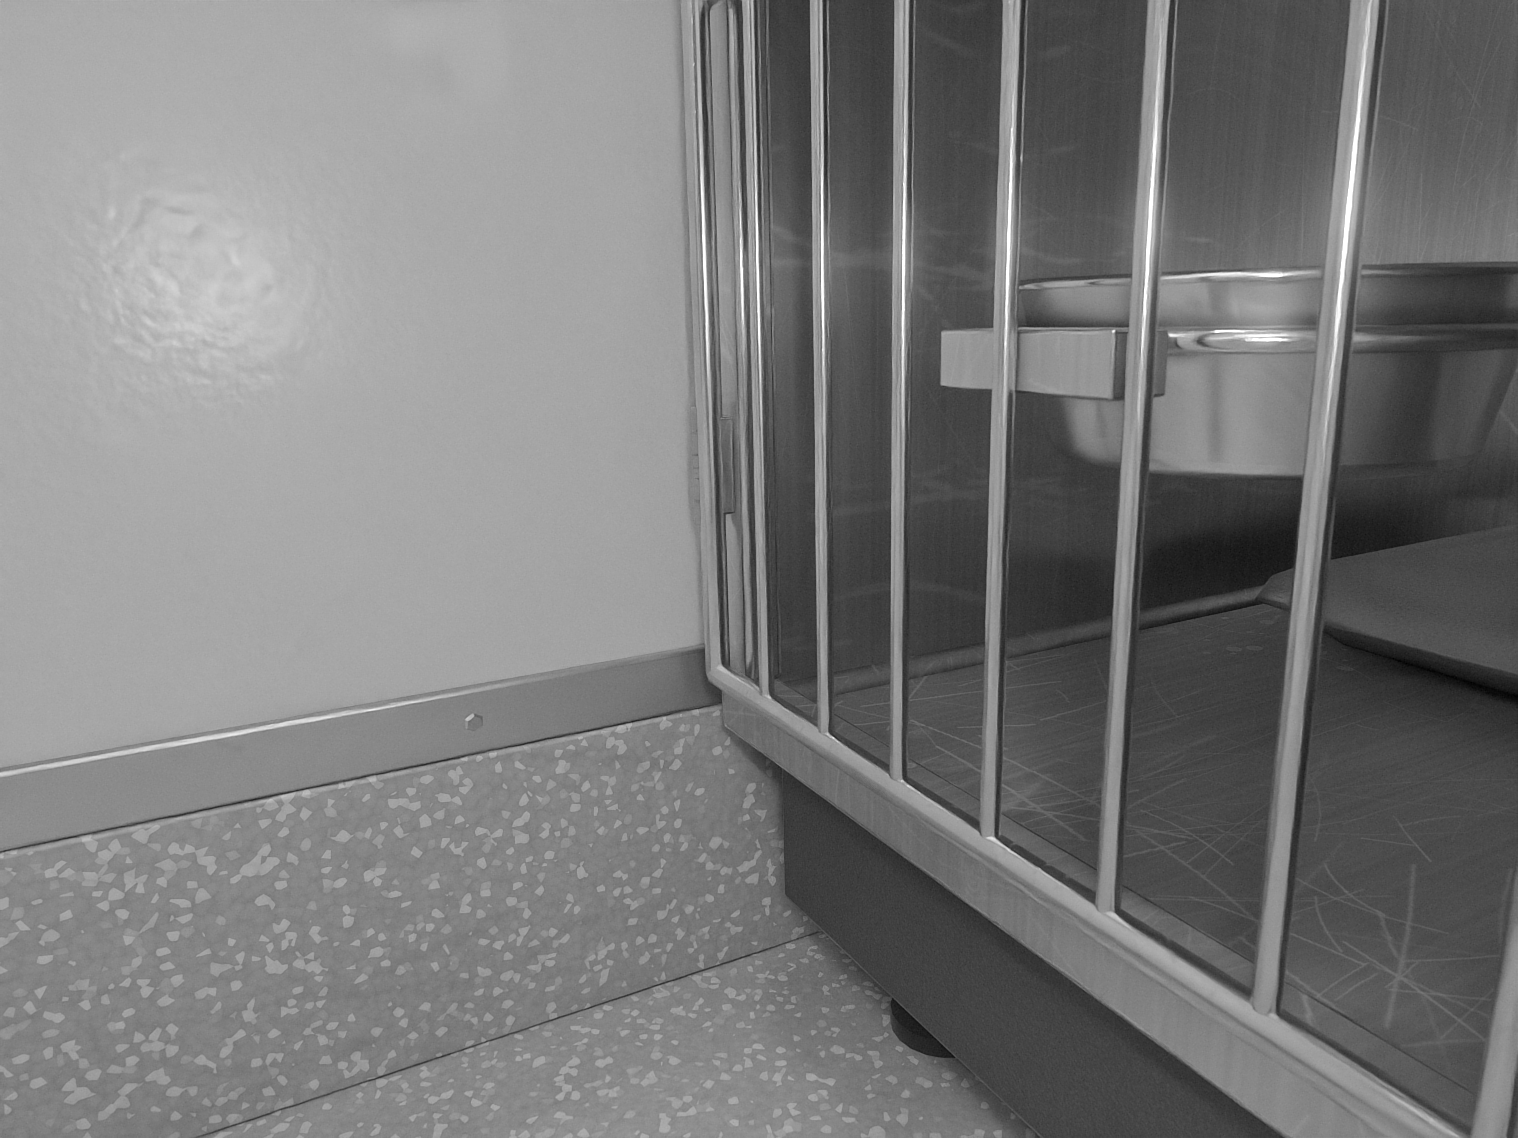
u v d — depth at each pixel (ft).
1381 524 2.017
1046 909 0.898
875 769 1.046
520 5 1.249
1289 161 1.705
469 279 1.284
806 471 1.393
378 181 1.215
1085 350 0.754
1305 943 0.868
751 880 1.638
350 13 1.169
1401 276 0.706
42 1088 1.220
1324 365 0.577
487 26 1.237
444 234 1.260
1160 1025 0.798
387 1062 1.414
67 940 1.201
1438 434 0.793
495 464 1.343
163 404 1.159
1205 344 0.752
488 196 1.275
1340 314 0.568
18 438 1.103
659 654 1.494
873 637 1.500
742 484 1.307
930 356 1.450
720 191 1.254
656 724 1.504
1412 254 1.900
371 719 1.317
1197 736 1.291
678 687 1.513
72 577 1.150
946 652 1.561
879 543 1.472
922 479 1.485
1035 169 1.471
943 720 1.360
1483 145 1.934
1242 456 0.806
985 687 0.876
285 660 1.271
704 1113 1.340
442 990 1.430
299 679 1.283
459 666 1.373
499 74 1.254
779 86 1.269
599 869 1.507
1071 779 1.181
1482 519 2.179
